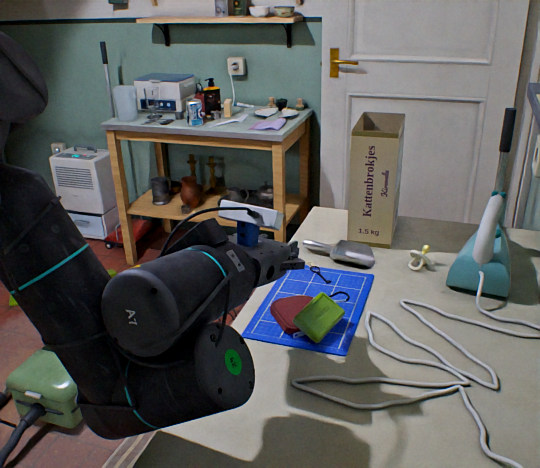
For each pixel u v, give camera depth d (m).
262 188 2.804
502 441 0.714
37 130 3.388
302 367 0.862
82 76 3.115
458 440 0.719
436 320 0.965
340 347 0.900
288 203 2.853
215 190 2.995
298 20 2.519
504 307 0.995
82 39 3.011
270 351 0.899
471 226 1.305
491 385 0.802
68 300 0.602
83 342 0.610
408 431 0.736
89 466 1.753
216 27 2.744
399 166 1.215
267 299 1.035
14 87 0.524
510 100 2.340
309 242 1.192
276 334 0.936
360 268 1.137
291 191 3.015
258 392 0.813
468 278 1.023
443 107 2.442
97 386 0.635
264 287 1.079
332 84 2.531
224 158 3.057
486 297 1.027
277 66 2.734
